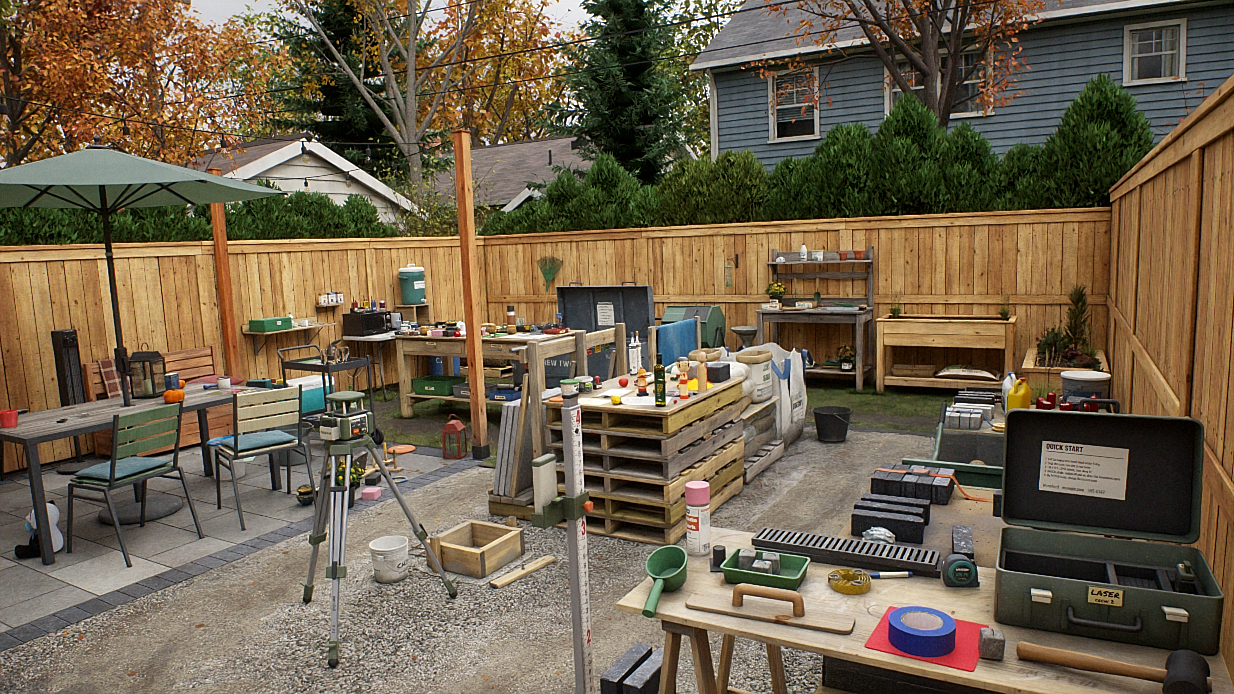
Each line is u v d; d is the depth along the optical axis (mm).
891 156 9166
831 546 2143
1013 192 8661
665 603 1934
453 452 6355
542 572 4036
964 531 2527
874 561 2064
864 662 1646
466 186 5983
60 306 6496
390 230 10901
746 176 10263
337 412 3403
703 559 2196
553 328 7589
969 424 4814
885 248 8565
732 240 9436
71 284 6566
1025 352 8006
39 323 6359
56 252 6437
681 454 4386
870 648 1673
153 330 7208
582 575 2056
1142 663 1552
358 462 5473
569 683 2978
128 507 5087
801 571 1981
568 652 3212
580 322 9483
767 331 9372
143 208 8098
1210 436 2243
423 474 5908
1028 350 7757
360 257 9348
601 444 4419
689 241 9717
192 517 5070
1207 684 1390
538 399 4651
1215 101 2138
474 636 3377
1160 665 1540
